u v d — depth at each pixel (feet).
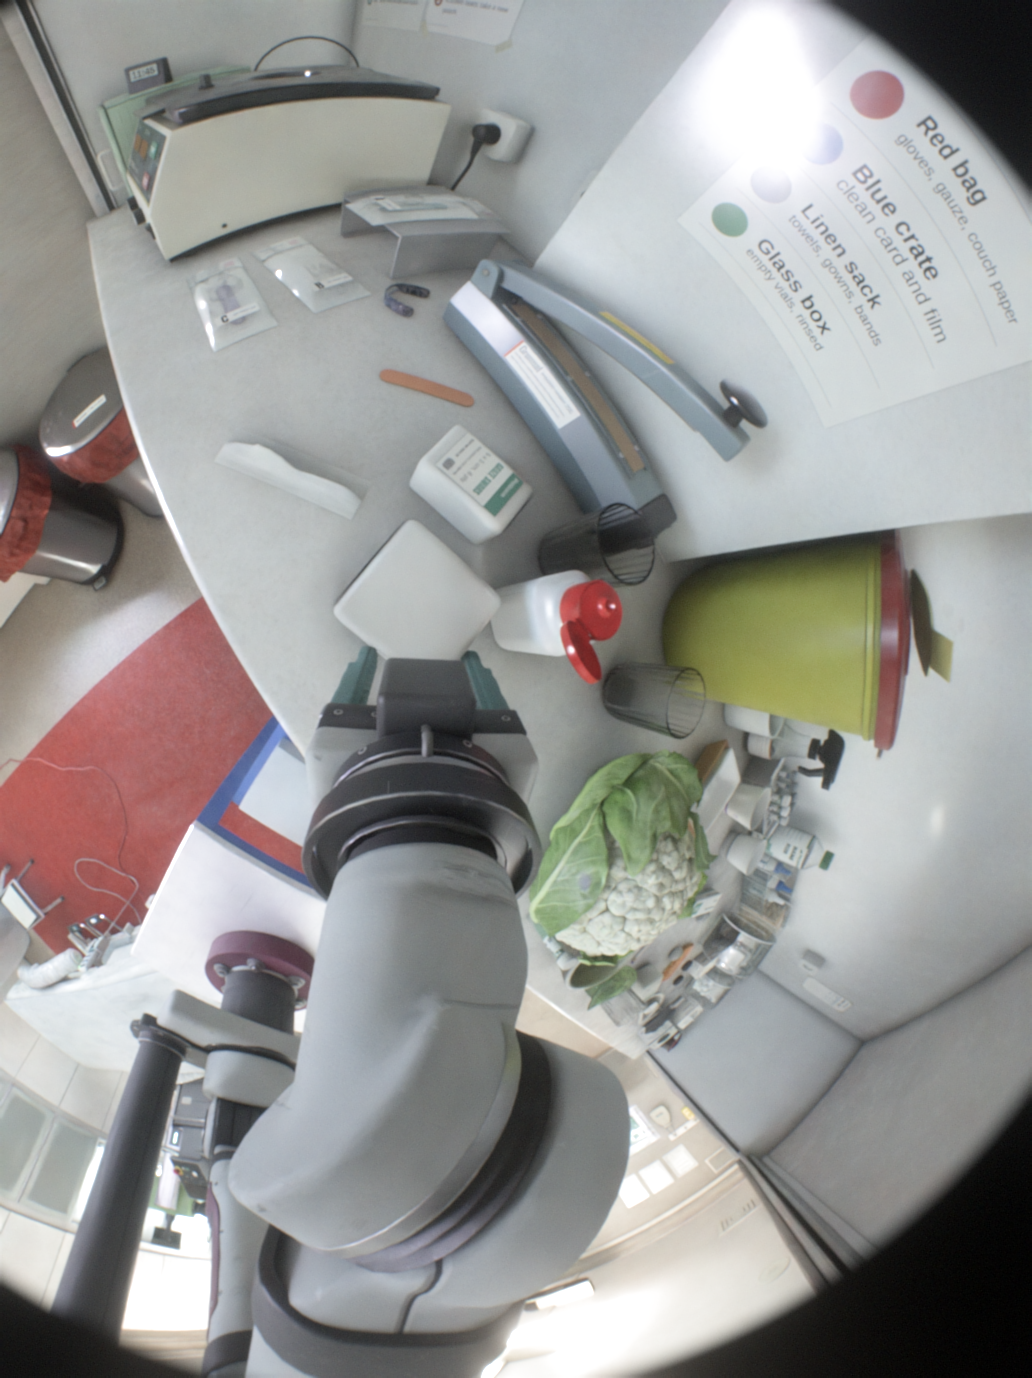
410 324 0.986
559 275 0.721
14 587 2.622
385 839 0.272
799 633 0.615
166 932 1.084
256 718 4.027
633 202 0.314
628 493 0.926
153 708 3.732
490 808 0.267
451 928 0.190
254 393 0.898
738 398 0.445
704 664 1.028
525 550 1.095
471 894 0.225
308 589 0.970
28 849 3.051
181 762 3.826
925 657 0.280
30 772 3.173
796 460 0.500
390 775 0.285
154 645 3.717
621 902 0.701
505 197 0.794
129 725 3.652
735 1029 1.315
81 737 3.460
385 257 0.942
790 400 0.415
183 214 0.476
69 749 3.401
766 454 0.584
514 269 0.675
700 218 0.229
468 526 0.968
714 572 1.112
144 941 1.051
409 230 0.723
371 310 0.953
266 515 0.935
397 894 0.208
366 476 0.988
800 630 0.611
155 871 3.708
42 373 1.322
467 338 0.971
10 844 2.916
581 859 0.829
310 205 0.748
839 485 0.405
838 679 0.488
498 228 0.791
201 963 1.119
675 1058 1.494
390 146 0.492
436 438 1.024
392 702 0.372
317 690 0.985
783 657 0.679
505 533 1.080
